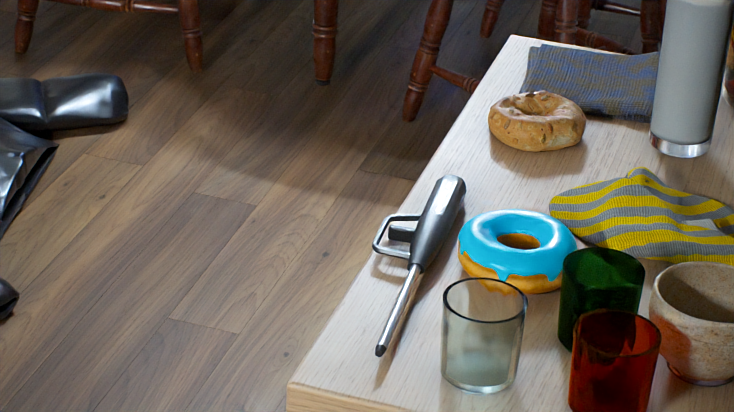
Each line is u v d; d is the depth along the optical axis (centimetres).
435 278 133.1
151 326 282.3
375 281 132.3
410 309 129.0
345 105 358.6
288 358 276.2
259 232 310.8
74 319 282.9
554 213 142.6
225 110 353.6
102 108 341.1
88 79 345.0
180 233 309.1
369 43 387.1
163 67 370.3
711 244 135.6
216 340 279.7
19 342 276.3
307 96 361.4
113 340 278.2
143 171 328.8
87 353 274.6
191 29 364.1
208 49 379.7
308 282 296.7
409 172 334.0
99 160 331.8
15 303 282.5
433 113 357.4
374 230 313.6
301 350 278.4
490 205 143.8
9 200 305.2
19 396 263.5
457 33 394.6
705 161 152.9
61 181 323.7
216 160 334.3
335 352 123.5
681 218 142.2
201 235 308.8
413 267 131.7
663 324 119.8
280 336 281.7
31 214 312.3
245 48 381.2
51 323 281.5
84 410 261.3
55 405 262.0
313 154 338.5
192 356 275.3
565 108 155.3
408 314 128.4
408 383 120.6
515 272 129.5
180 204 318.3
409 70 375.5
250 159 335.3
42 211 313.4
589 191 144.8
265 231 311.3
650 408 119.5
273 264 301.4
